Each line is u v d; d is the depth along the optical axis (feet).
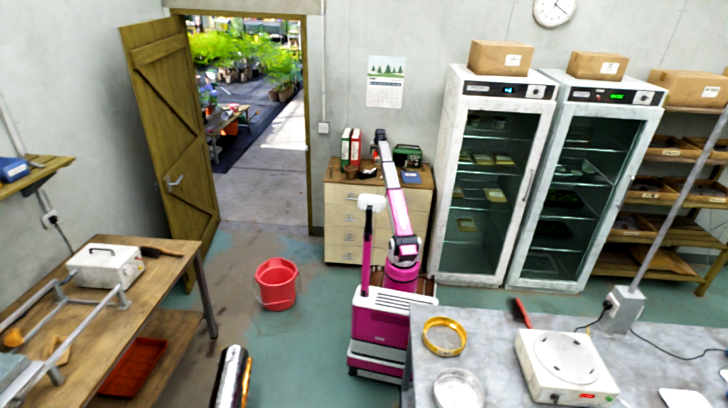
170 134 8.995
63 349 4.908
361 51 9.786
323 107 10.516
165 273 6.844
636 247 11.439
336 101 10.486
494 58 8.279
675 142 9.859
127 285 6.392
